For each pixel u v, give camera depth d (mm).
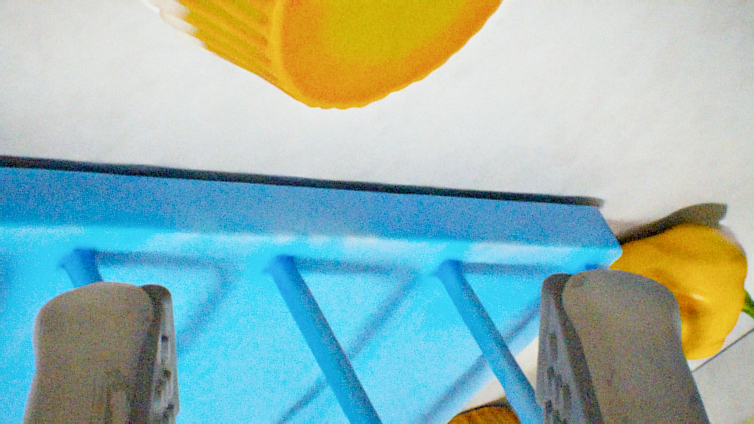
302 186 431
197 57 371
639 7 438
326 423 501
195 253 395
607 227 504
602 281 183
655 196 530
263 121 401
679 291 530
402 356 489
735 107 507
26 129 363
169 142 391
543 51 433
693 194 541
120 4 346
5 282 369
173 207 389
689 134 507
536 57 434
